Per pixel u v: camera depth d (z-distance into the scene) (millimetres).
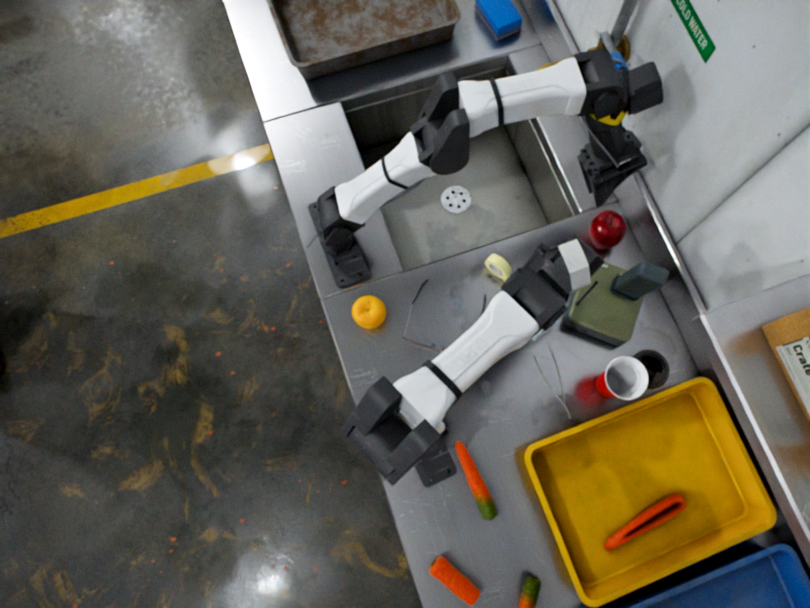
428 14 1179
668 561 896
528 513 941
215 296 1908
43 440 1764
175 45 2147
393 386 528
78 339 1848
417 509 934
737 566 880
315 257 1035
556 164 1121
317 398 1840
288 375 1854
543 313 597
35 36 2125
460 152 761
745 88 694
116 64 2113
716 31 708
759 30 643
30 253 1913
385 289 1027
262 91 1117
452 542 924
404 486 942
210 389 1830
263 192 2013
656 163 948
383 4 1180
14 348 1831
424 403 531
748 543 947
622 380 987
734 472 962
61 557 1683
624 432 980
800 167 654
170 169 2017
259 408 1823
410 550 918
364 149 1319
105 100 2073
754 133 705
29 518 1706
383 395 522
